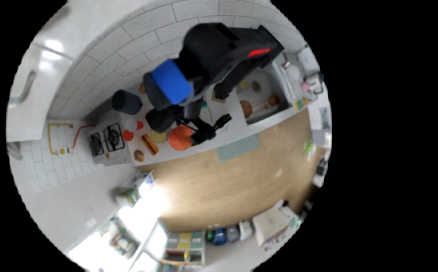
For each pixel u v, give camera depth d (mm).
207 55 87
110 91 629
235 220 1212
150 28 261
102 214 672
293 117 889
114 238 1536
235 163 1267
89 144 875
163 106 138
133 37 283
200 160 1405
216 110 539
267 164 1098
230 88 340
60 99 385
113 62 382
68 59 53
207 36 76
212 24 73
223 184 1313
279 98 492
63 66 55
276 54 98
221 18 216
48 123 450
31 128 82
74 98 475
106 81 502
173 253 963
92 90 513
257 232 676
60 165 492
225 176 1307
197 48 91
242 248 589
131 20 196
